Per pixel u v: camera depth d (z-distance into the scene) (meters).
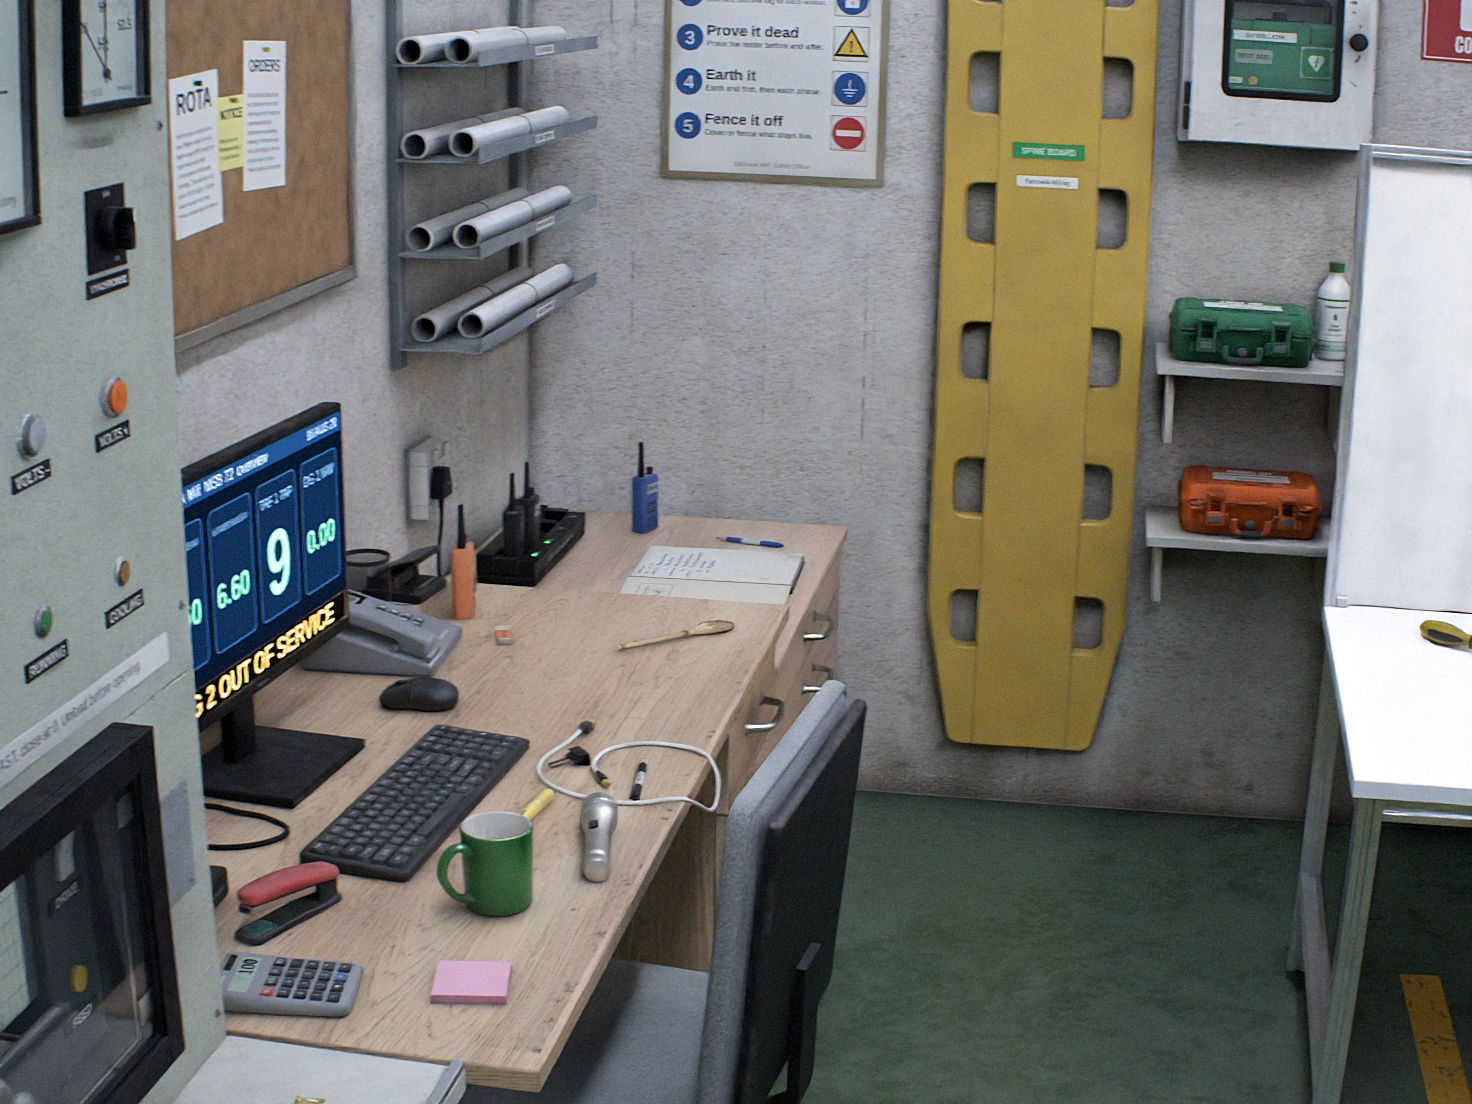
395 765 2.585
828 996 3.553
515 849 2.202
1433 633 3.232
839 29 4.011
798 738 2.307
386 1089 1.736
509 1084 1.917
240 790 2.505
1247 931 3.798
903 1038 3.412
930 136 4.045
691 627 3.204
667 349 4.260
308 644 2.701
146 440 1.598
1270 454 4.101
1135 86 3.896
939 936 3.782
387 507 3.507
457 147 3.436
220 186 2.694
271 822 2.445
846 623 4.357
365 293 3.326
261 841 2.376
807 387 4.231
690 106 4.105
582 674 2.987
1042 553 4.185
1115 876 4.038
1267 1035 3.411
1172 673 4.263
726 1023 2.191
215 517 2.416
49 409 1.436
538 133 3.653
